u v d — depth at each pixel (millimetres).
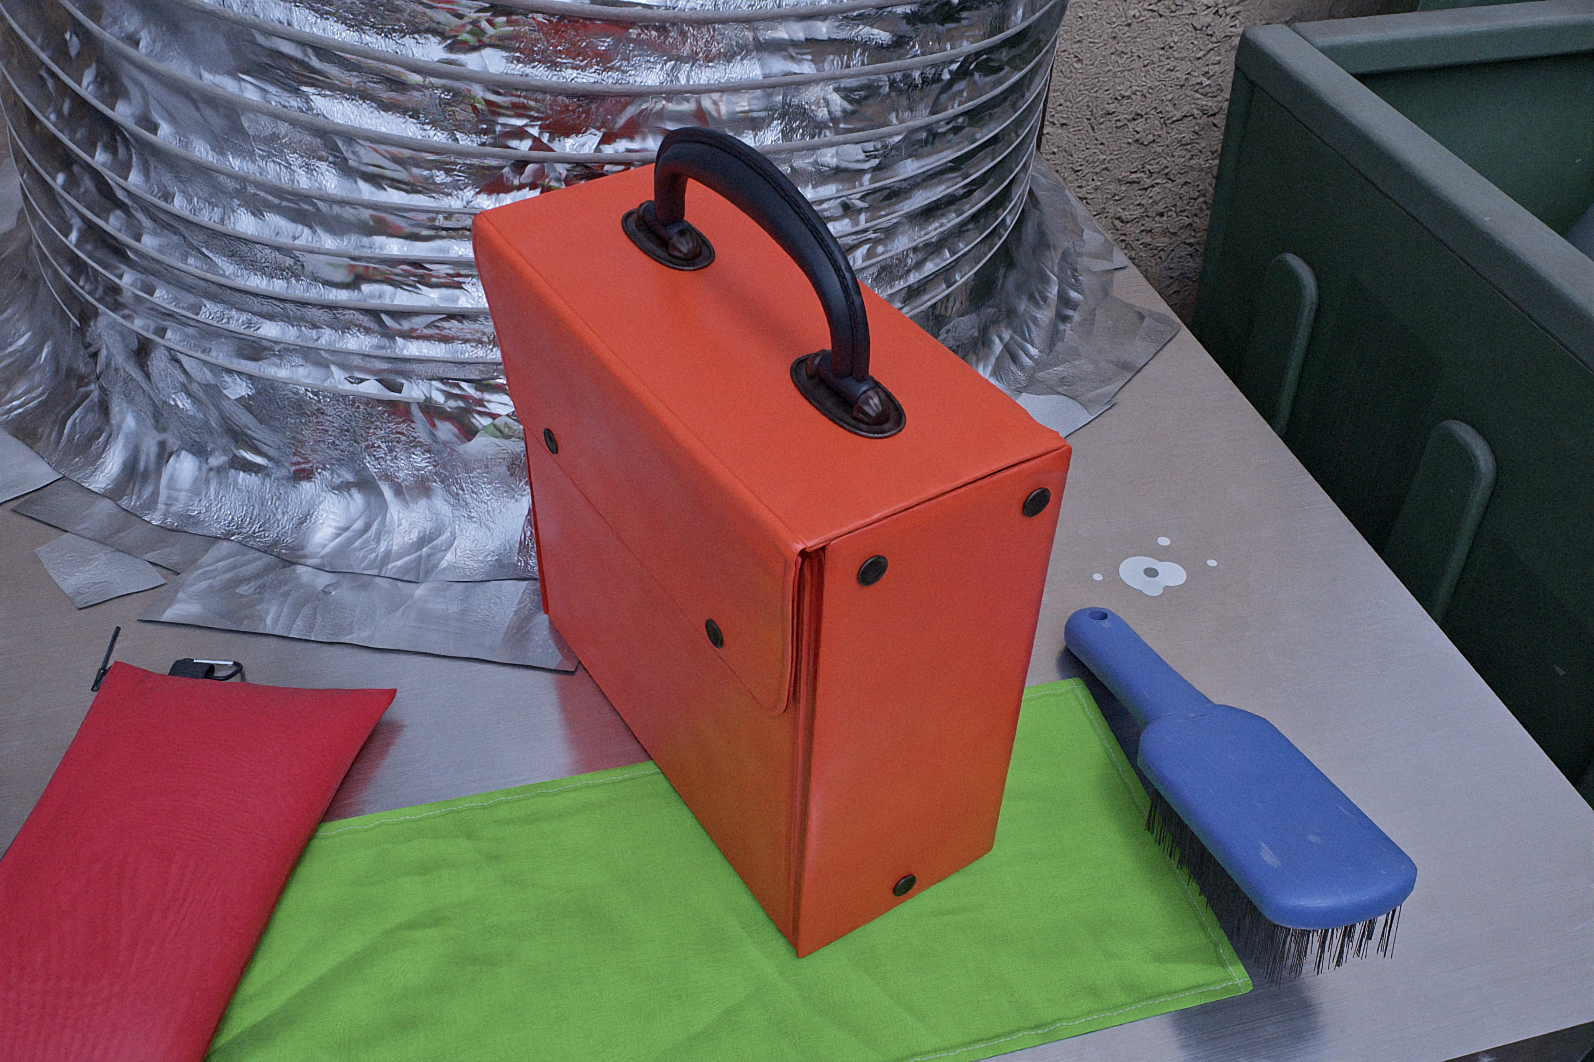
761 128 697
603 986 597
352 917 619
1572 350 901
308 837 635
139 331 802
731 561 483
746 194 494
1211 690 733
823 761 516
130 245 774
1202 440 891
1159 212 1543
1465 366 1004
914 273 840
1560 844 664
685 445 482
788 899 595
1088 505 841
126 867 592
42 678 720
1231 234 1282
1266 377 1241
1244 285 1277
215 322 763
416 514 792
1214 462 875
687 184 614
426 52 631
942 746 560
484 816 661
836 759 519
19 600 761
